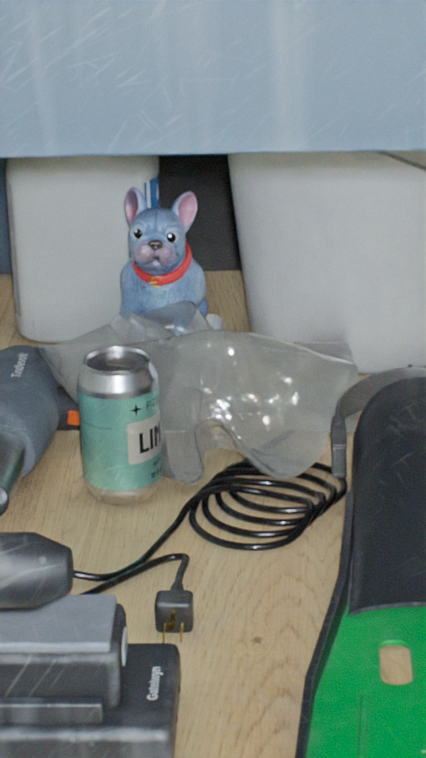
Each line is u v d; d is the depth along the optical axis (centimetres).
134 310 183.3
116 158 188.4
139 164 189.1
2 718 125.0
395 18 82.9
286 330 186.9
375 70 83.8
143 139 85.4
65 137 85.5
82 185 188.4
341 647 139.1
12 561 105.9
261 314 189.3
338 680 135.1
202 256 284.0
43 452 165.4
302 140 85.2
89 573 149.6
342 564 145.7
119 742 124.3
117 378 157.4
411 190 177.0
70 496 164.0
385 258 179.8
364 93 84.2
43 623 126.9
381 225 178.2
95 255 191.3
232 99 84.6
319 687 134.4
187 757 128.2
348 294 181.8
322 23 83.1
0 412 163.2
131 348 161.9
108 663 124.5
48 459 170.8
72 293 192.8
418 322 183.9
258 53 83.7
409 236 179.2
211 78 84.2
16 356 172.5
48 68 84.3
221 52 83.7
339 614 141.6
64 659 124.6
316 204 178.3
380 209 177.4
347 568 145.4
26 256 192.0
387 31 83.1
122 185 188.8
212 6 83.0
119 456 159.5
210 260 282.3
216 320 189.4
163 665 131.3
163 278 180.8
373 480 153.0
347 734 128.9
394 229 178.5
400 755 126.5
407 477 151.4
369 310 182.3
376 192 176.6
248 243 187.1
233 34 83.4
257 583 149.4
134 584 149.8
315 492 161.3
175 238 178.8
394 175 175.9
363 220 177.9
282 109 84.6
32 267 192.1
